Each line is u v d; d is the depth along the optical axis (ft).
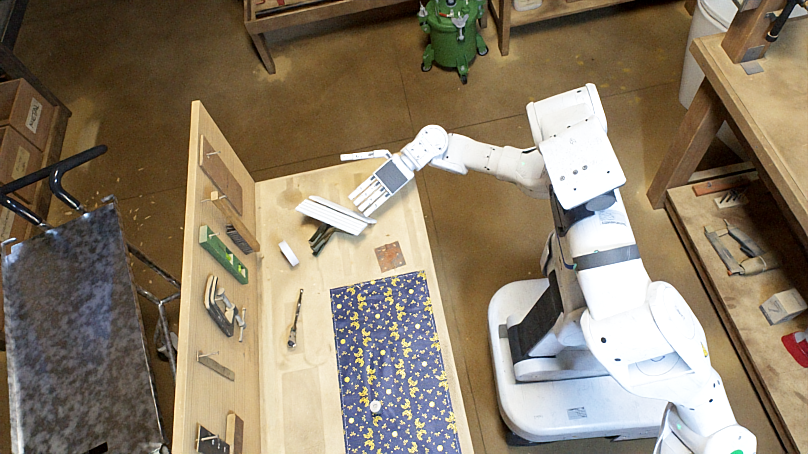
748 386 6.340
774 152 4.665
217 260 3.874
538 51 9.459
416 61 9.708
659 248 7.342
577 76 9.060
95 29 11.360
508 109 8.889
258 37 9.252
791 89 4.971
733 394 6.317
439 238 7.840
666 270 7.174
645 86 8.773
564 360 5.204
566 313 3.834
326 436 3.941
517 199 8.006
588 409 5.279
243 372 3.922
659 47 9.157
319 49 10.187
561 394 5.380
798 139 4.697
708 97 5.721
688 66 7.824
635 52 9.167
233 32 10.750
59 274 4.761
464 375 6.813
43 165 9.111
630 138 8.301
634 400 5.268
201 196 3.827
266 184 5.175
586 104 3.264
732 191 6.708
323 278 4.593
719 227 6.792
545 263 4.288
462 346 7.001
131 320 4.443
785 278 6.367
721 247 6.553
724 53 5.283
